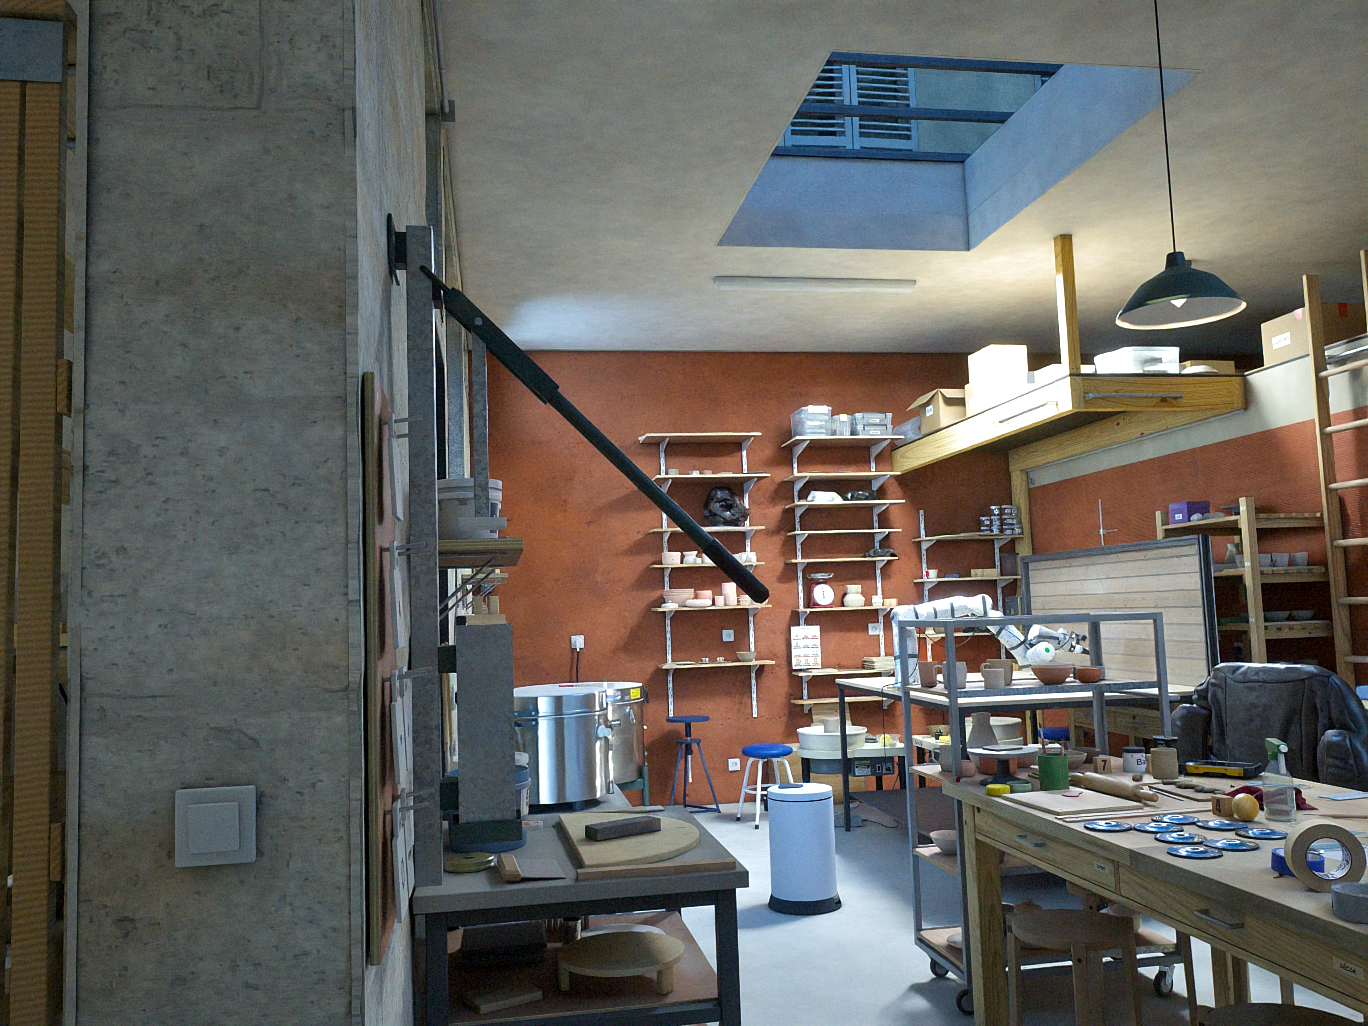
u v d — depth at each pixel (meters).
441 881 1.619
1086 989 2.850
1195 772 3.494
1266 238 5.937
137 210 1.221
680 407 7.986
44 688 1.173
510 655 1.645
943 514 8.257
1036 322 7.556
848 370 8.236
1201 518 5.548
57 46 1.235
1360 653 5.102
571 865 2.030
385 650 1.340
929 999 3.789
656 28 3.585
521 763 2.411
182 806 1.159
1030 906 3.795
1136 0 3.519
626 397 7.927
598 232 5.475
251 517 1.210
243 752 1.184
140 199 1.223
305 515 1.221
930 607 5.739
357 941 1.184
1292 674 3.977
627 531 7.833
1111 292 6.882
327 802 1.194
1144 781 3.386
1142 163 4.848
